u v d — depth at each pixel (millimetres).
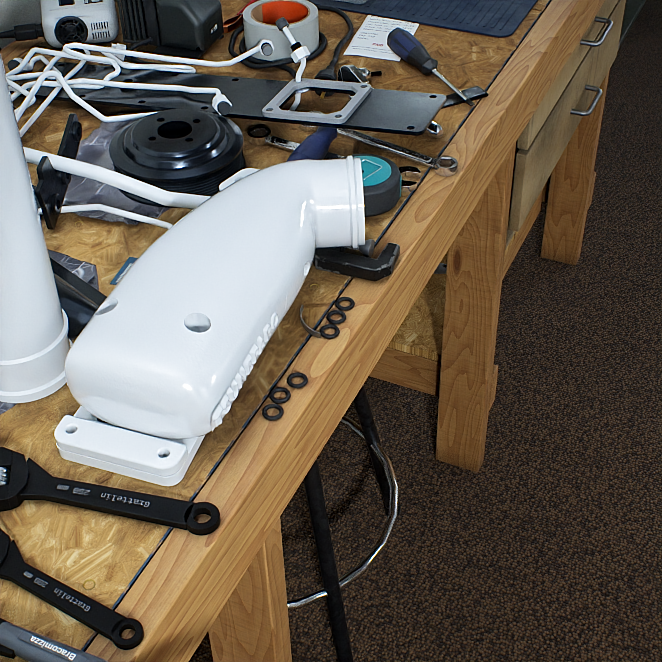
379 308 1096
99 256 1147
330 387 1019
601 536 1968
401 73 1442
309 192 1047
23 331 931
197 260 960
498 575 1909
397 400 2249
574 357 2336
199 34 1465
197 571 840
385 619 1845
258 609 1163
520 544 1959
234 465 916
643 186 2832
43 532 866
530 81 1452
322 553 1578
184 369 873
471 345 1894
